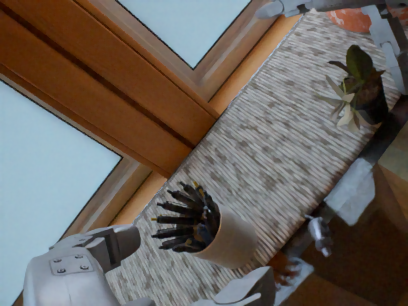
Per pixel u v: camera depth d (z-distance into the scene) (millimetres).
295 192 479
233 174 575
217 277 495
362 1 293
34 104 677
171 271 560
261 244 475
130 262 638
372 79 405
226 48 803
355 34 537
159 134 654
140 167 801
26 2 453
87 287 120
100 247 192
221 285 484
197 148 670
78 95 555
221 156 615
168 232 449
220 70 779
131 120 616
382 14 316
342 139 467
